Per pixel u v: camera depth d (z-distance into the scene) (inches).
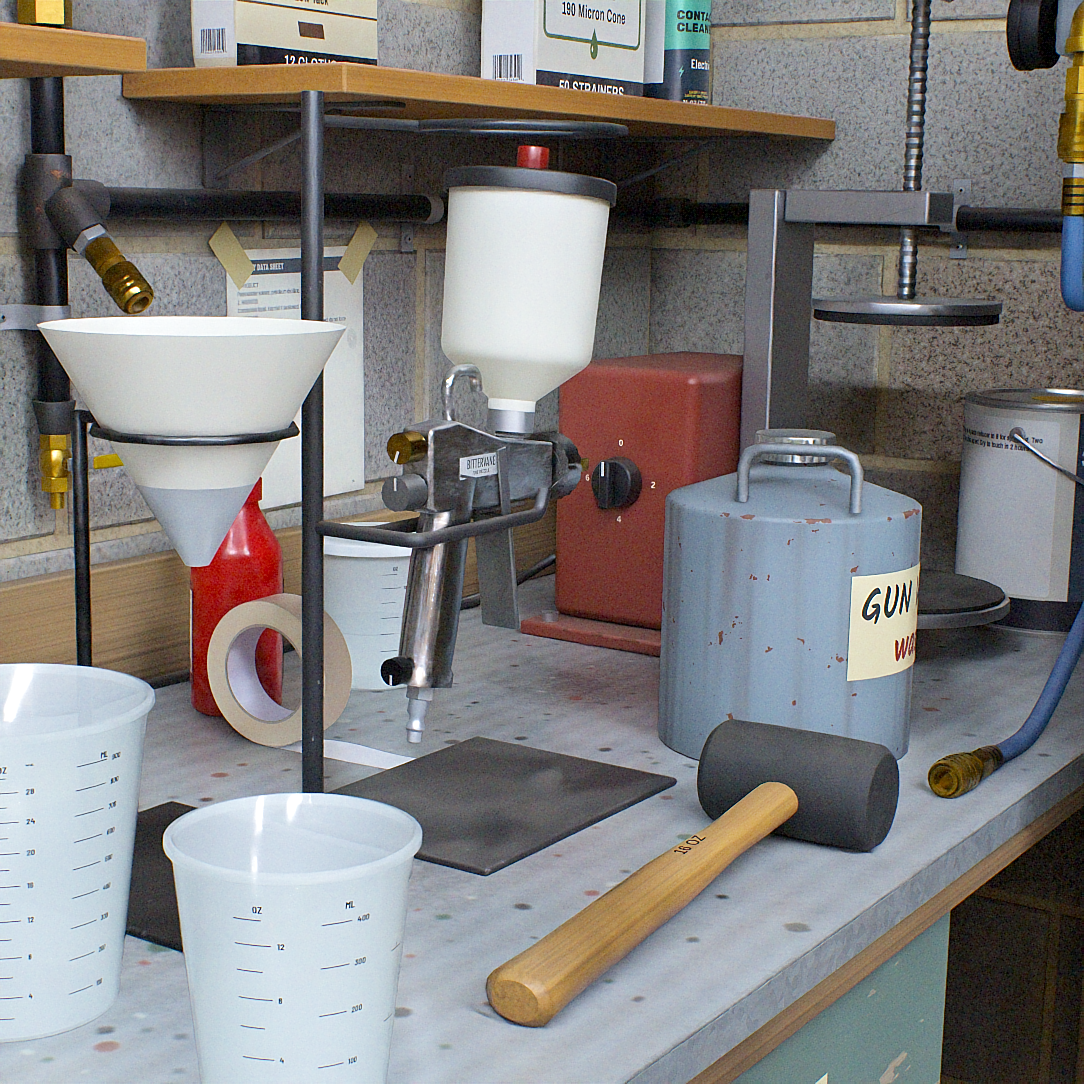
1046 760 46.92
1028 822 44.61
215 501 35.31
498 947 34.37
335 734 48.03
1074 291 41.77
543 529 68.95
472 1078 29.17
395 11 59.79
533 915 35.97
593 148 70.37
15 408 48.81
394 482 38.78
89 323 37.15
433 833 40.02
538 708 50.91
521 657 56.67
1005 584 60.95
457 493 39.94
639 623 58.67
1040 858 69.19
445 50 62.18
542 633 59.30
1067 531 59.87
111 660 51.54
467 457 40.08
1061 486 59.67
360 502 61.19
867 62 68.84
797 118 66.76
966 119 67.04
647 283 74.75
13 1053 29.71
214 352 33.11
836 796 39.08
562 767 44.95
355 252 59.44
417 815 41.19
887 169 68.97
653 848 39.89
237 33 49.08
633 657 56.94
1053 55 43.90
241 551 48.49
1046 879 69.16
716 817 41.05
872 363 70.33
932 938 41.40
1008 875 69.99
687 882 35.07
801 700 44.95
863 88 69.06
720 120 62.12
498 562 42.05
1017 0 43.36
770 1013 33.52
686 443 56.82
